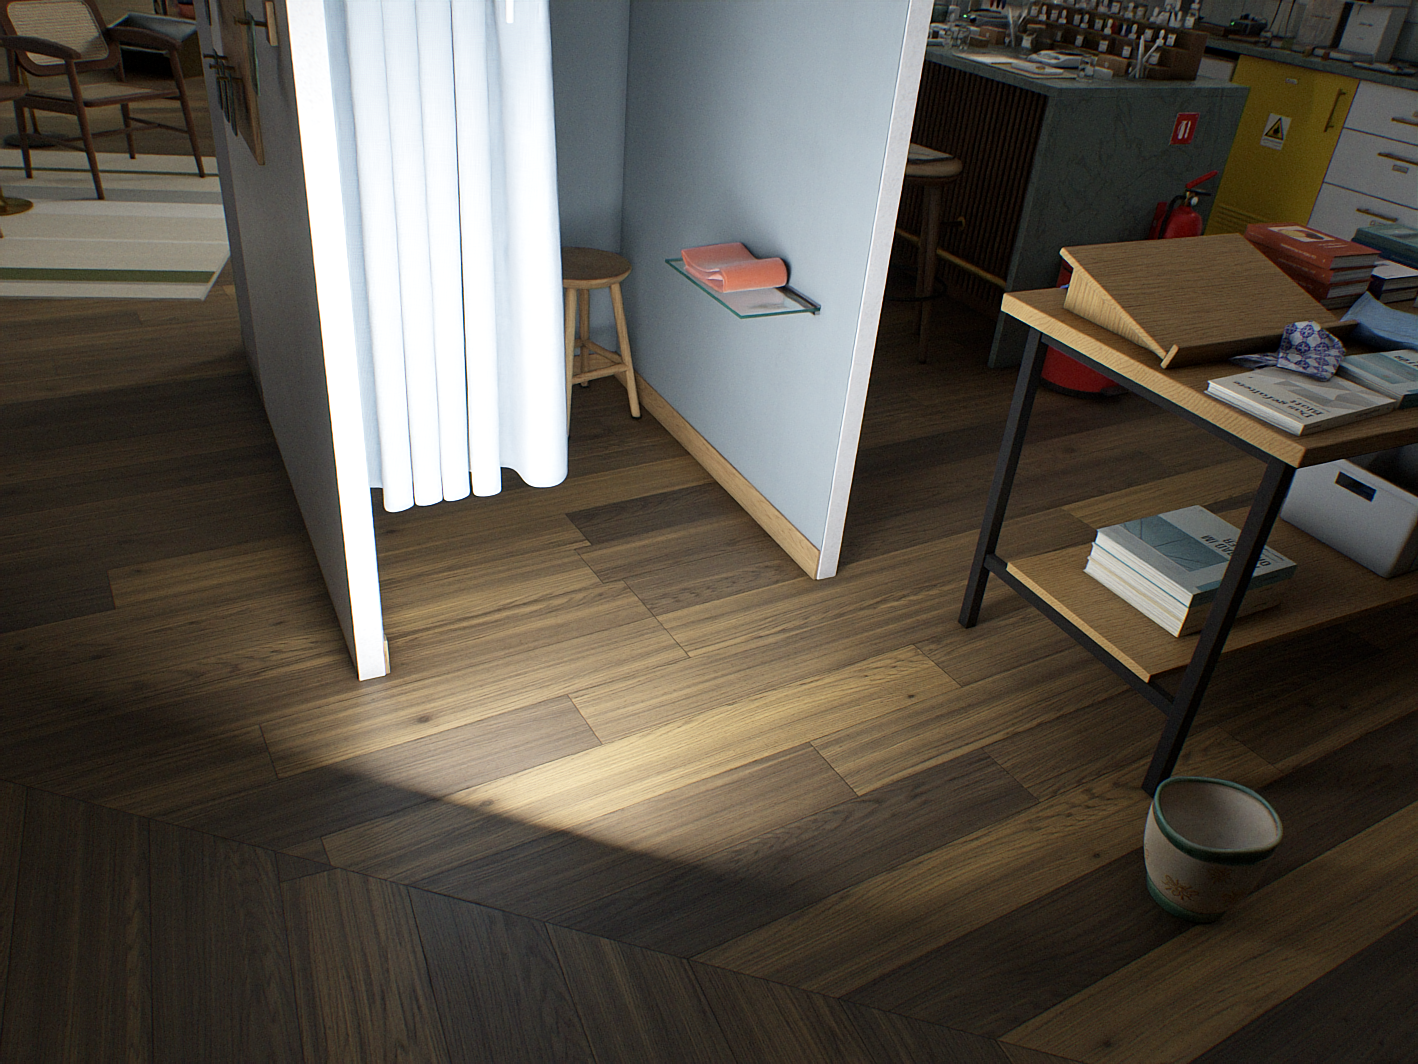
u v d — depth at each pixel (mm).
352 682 2144
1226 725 2244
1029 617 2522
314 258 1710
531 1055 1512
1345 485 2562
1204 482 3186
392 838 1819
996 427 3398
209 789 1879
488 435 2047
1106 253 1994
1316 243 2163
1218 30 5062
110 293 3748
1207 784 1828
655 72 2885
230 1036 1501
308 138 1619
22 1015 1503
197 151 4973
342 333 1788
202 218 4526
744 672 2267
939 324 4153
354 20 1605
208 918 1659
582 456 3021
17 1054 1456
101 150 5322
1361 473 2357
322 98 1601
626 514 2773
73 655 2148
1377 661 2481
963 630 2457
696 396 3000
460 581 2465
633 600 2455
